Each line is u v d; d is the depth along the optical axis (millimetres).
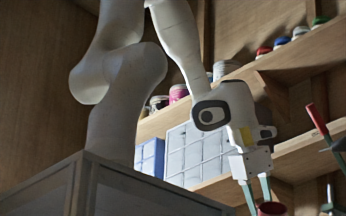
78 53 3568
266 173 2076
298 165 2357
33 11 3469
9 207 1486
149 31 3650
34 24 3445
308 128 2597
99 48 1749
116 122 1621
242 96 2010
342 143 1781
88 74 1722
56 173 1389
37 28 3449
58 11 3577
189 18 2004
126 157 1590
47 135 3267
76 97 1762
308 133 2293
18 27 3374
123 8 1773
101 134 1608
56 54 3471
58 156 3267
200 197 1502
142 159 2931
